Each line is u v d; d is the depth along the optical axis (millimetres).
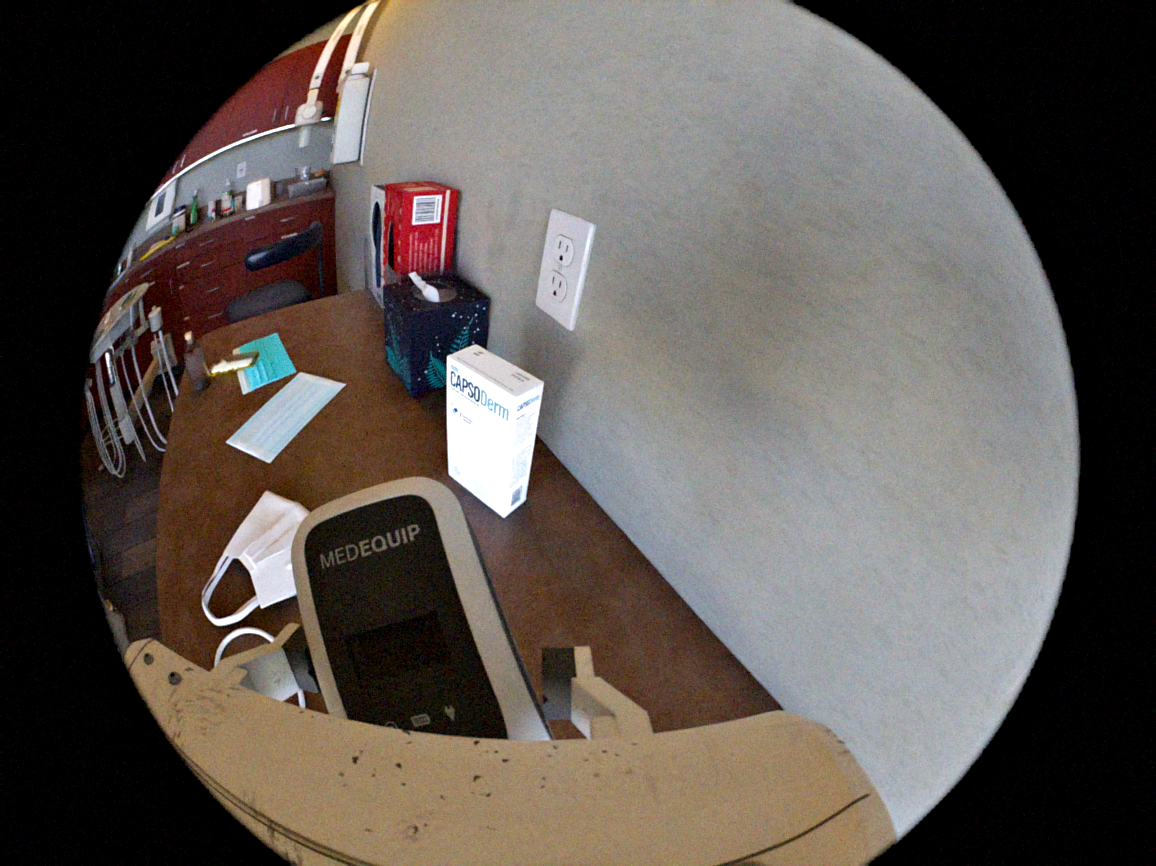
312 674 100
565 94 300
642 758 65
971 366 141
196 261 1339
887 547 210
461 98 447
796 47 127
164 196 976
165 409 1442
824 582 256
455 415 389
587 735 99
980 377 137
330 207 1750
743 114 191
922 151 110
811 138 165
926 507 183
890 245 159
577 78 280
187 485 341
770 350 248
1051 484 98
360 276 1347
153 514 1026
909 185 131
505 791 56
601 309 369
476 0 321
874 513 214
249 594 287
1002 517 136
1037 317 87
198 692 54
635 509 415
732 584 333
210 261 1416
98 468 941
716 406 299
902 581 203
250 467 390
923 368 167
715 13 147
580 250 357
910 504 192
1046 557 99
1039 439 106
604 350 383
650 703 306
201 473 360
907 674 200
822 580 257
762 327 248
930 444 174
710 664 340
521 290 467
